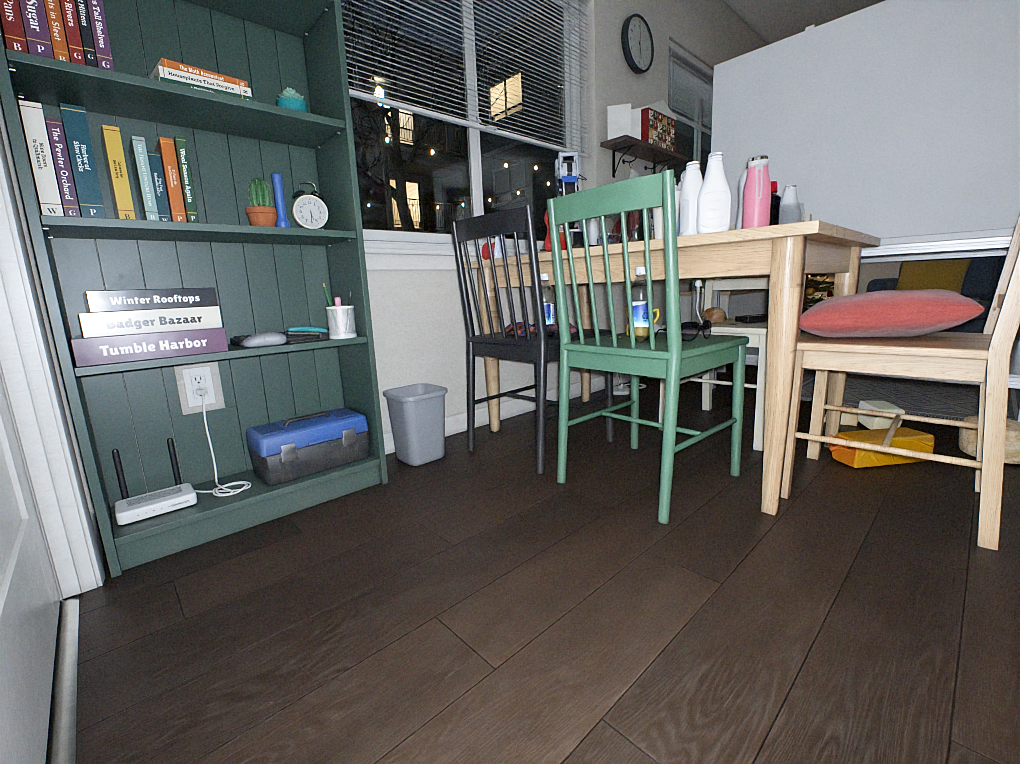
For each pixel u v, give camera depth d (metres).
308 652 0.804
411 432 1.626
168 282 1.254
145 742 0.645
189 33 1.221
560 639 0.812
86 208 0.984
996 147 1.618
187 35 1.219
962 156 1.686
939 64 1.689
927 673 0.702
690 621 0.841
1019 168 1.585
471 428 1.789
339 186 1.394
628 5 2.560
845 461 1.493
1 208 0.849
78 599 0.971
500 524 1.224
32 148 0.922
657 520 1.209
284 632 0.855
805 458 1.578
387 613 0.897
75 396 0.969
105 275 1.162
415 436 1.632
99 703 0.711
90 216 0.990
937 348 1.021
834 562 0.993
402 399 1.586
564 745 0.620
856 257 1.506
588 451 1.740
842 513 1.199
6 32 0.863
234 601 0.950
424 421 1.645
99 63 0.954
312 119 1.241
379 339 1.739
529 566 1.032
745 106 2.203
